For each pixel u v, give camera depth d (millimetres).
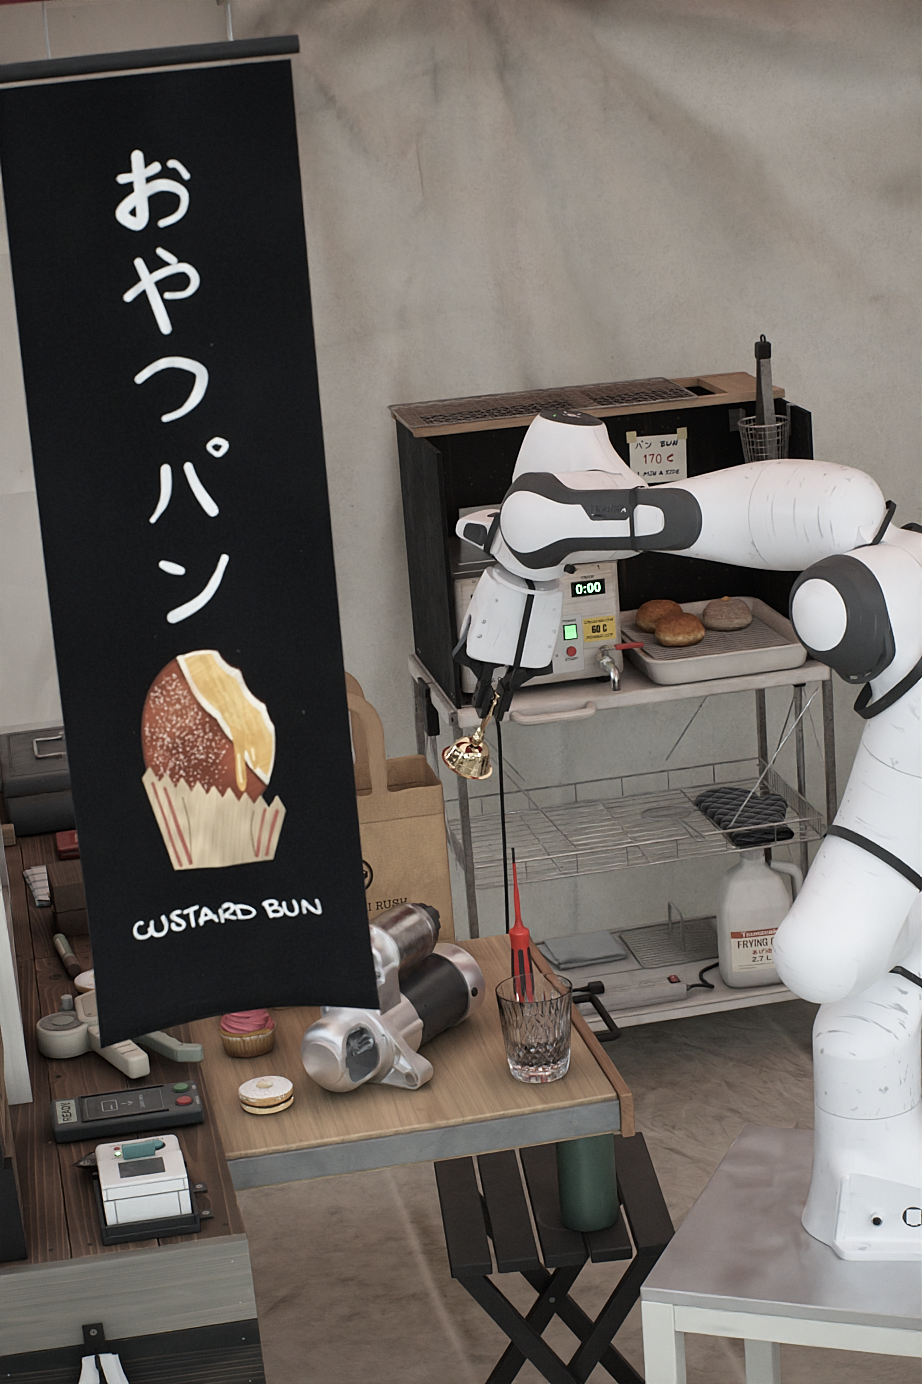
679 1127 4293
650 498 2540
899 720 2391
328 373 4626
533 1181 3196
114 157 1507
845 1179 2541
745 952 4488
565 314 4654
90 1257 2403
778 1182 2722
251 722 1624
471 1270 3003
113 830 1615
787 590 4470
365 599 4697
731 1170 2759
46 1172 2587
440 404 4471
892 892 2437
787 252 4710
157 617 1591
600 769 4853
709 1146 4218
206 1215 2466
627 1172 3199
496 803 4771
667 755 4878
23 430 4596
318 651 1611
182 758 1622
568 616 4275
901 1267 2518
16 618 4681
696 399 4354
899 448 4892
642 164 4622
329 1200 4136
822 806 4963
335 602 1603
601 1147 3025
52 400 1537
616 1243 3021
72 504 1556
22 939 3242
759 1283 2514
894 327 4827
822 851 2481
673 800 4893
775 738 4912
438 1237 3981
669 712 4865
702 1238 2616
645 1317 2536
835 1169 2557
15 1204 2388
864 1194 2546
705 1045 4616
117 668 1590
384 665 4715
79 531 1561
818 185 4755
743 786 4920
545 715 4199
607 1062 2803
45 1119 2712
